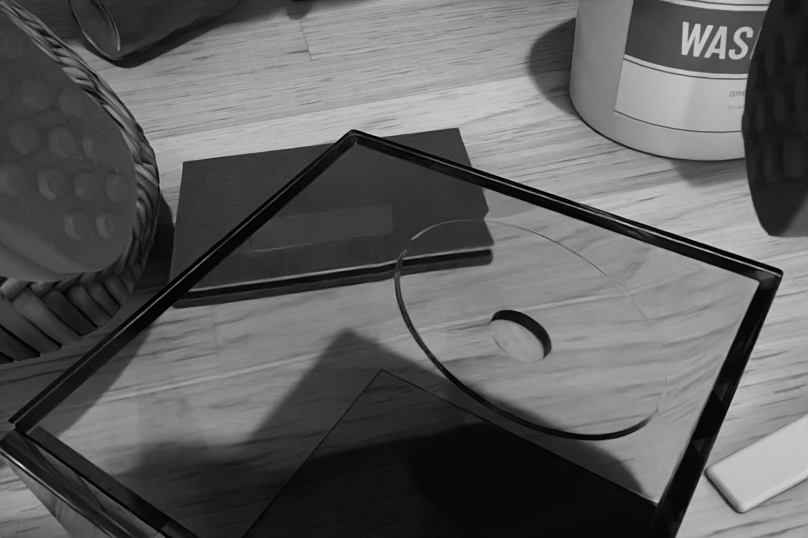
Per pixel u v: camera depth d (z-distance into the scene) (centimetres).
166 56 31.8
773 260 20.8
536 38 30.9
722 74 21.7
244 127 27.4
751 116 5.7
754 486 15.5
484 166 24.8
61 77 6.5
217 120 27.9
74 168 6.6
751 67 5.6
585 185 23.7
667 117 23.3
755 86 5.5
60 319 15.6
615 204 23.0
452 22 32.4
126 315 20.9
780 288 20.1
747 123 5.8
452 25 32.2
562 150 25.2
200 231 22.0
